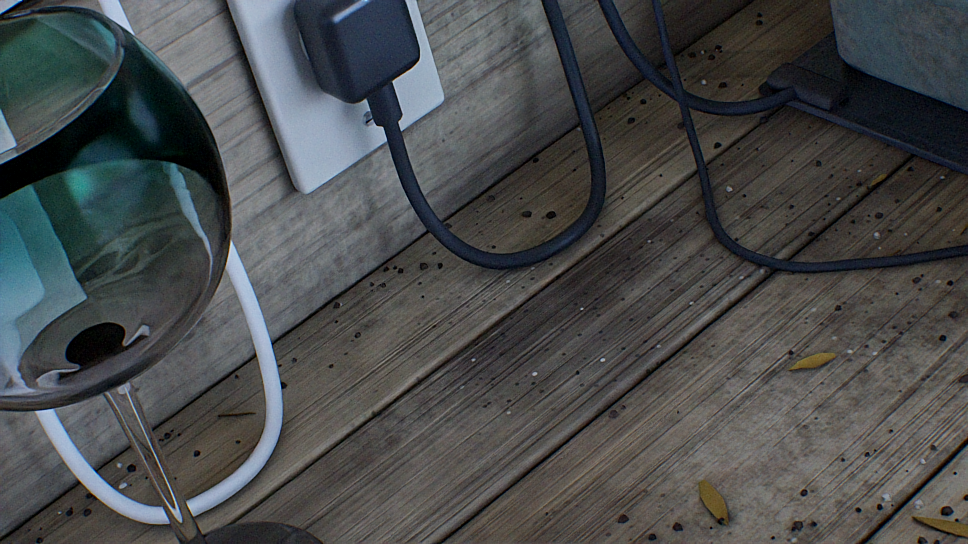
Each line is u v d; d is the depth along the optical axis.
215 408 0.650
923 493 0.534
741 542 0.537
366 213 0.684
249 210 0.648
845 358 0.589
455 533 0.571
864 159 0.672
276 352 0.667
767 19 0.767
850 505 0.538
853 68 0.711
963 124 0.667
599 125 0.733
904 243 0.628
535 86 0.719
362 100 0.623
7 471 0.616
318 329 0.672
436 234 0.666
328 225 0.674
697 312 0.626
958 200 0.639
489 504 0.581
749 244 0.649
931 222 0.633
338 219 0.676
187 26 0.603
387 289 0.681
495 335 0.644
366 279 0.689
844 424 0.565
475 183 0.716
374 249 0.693
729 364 0.601
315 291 0.681
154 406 0.649
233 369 0.668
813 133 0.693
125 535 0.607
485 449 0.598
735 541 0.538
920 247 0.624
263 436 0.621
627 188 0.694
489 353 0.637
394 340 0.656
